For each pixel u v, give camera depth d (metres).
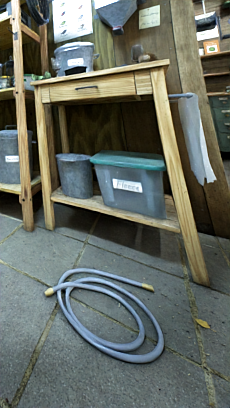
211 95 3.141
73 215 1.380
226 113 3.069
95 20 1.625
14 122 1.970
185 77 1.311
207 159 0.948
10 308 0.761
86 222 1.297
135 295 0.814
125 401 0.542
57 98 1.241
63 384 0.570
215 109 3.125
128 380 0.579
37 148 1.808
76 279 0.875
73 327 0.699
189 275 0.922
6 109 2.039
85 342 0.660
